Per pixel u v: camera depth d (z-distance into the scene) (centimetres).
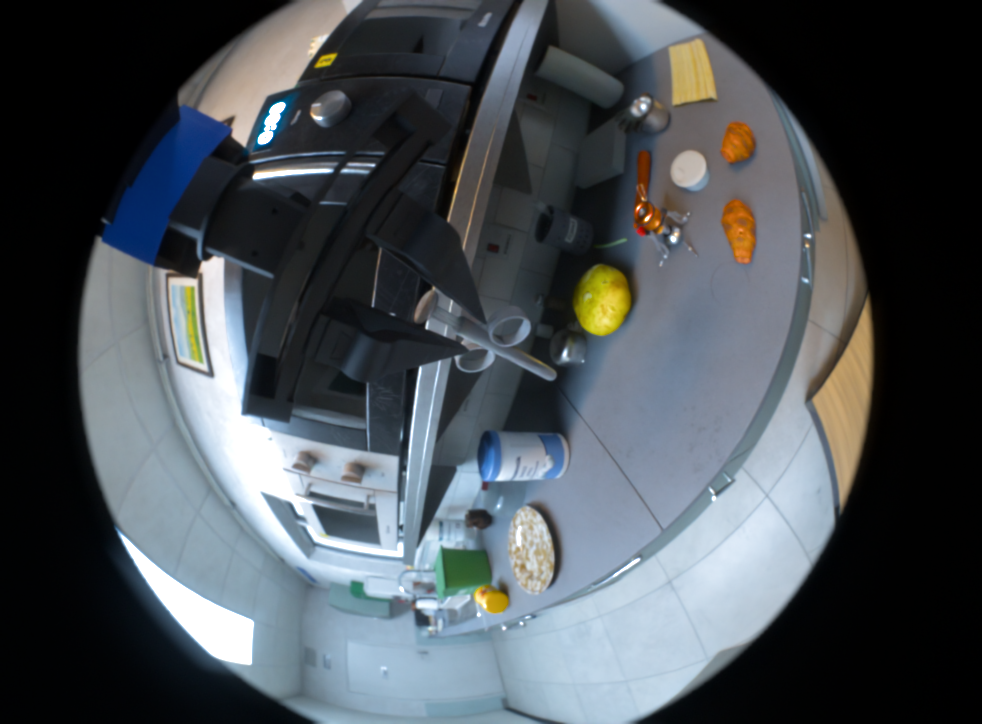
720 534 46.3
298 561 138.8
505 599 50.2
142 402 31.9
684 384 24.7
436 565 76.8
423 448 32.3
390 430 31.0
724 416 17.7
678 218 25.2
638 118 22.7
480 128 17.4
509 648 141.3
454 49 13.3
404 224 8.0
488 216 57.3
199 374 58.2
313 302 7.4
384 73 14.2
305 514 42.7
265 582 100.2
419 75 15.3
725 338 18.9
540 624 125.5
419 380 27.8
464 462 92.0
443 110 16.3
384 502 42.2
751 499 39.3
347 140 16.0
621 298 33.1
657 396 29.0
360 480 35.2
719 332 19.8
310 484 37.6
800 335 22.6
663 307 29.5
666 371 28.1
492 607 47.8
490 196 55.1
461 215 21.2
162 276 36.2
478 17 9.4
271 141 13.2
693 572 48.0
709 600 28.8
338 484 38.7
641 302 34.2
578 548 35.3
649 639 39.7
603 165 38.5
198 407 63.4
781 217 7.7
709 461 18.2
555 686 55.5
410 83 14.0
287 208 5.6
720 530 47.4
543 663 88.5
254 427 72.8
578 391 48.7
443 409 47.4
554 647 93.8
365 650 123.7
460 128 19.9
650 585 65.9
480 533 87.4
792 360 25.2
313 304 7.4
